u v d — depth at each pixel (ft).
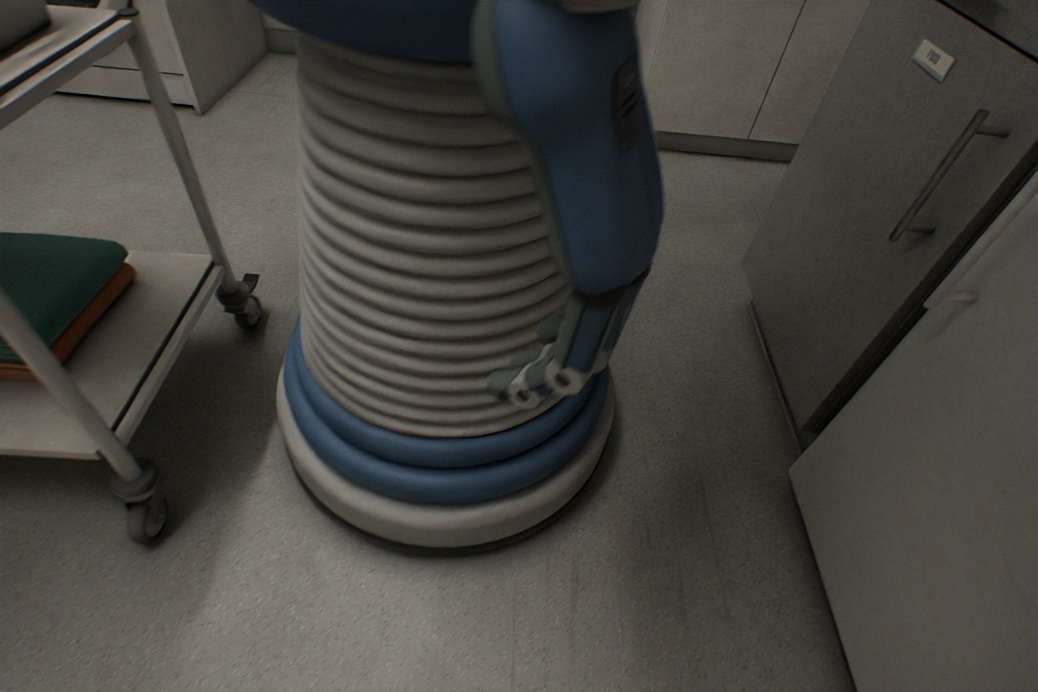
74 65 2.097
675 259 4.774
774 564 2.951
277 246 4.572
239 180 5.227
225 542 2.858
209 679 2.437
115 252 3.034
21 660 2.444
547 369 1.173
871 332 2.563
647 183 0.981
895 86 2.588
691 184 5.679
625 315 1.307
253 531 2.906
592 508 3.112
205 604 2.647
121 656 2.478
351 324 2.199
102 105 6.108
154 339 2.930
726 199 5.515
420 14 1.261
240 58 6.723
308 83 1.794
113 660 2.465
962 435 2.022
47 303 2.679
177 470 3.122
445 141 1.657
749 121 5.738
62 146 5.461
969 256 1.906
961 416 2.036
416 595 2.733
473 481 2.521
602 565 2.892
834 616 2.629
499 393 1.334
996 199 2.004
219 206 4.916
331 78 1.666
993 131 1.947
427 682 2.478
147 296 3.151
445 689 2.464
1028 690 1.683
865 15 2.891
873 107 2.737
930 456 2.159
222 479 3.100
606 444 3.415
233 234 4.648
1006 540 1.807
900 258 2.426
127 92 6.092
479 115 1.667
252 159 5.505
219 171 5.315
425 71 1.543
